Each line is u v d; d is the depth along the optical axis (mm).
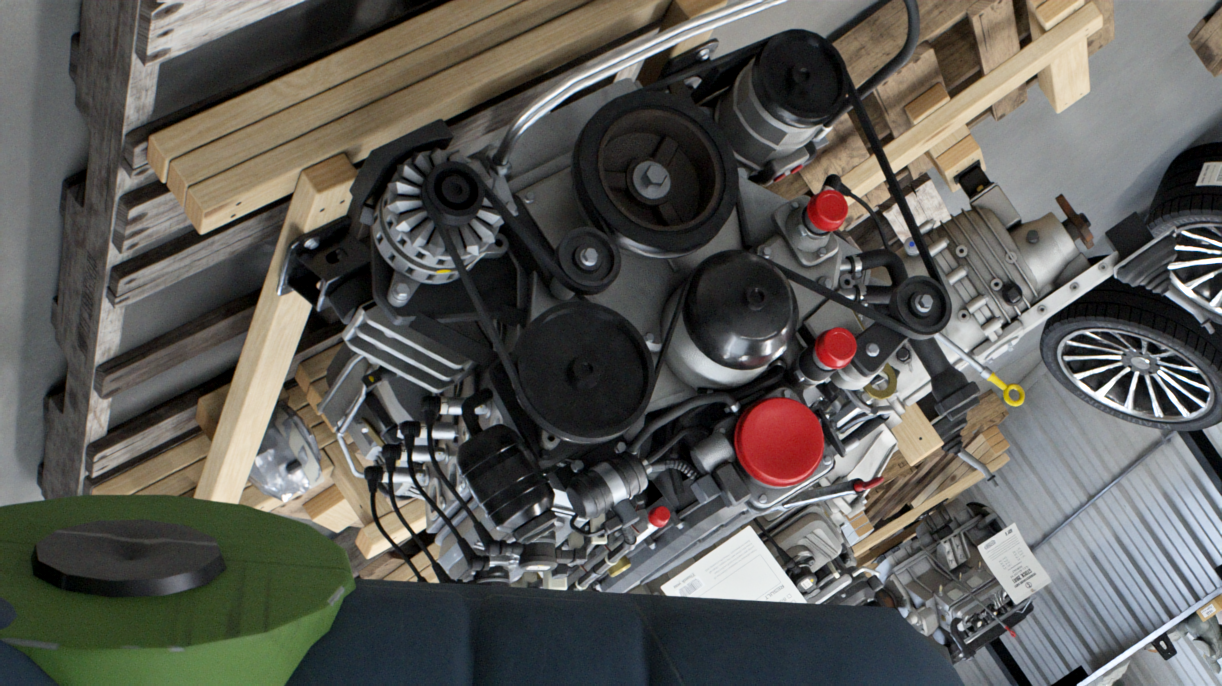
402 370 3276
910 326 3120
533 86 3638
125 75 2888
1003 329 5169
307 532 87
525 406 2913
